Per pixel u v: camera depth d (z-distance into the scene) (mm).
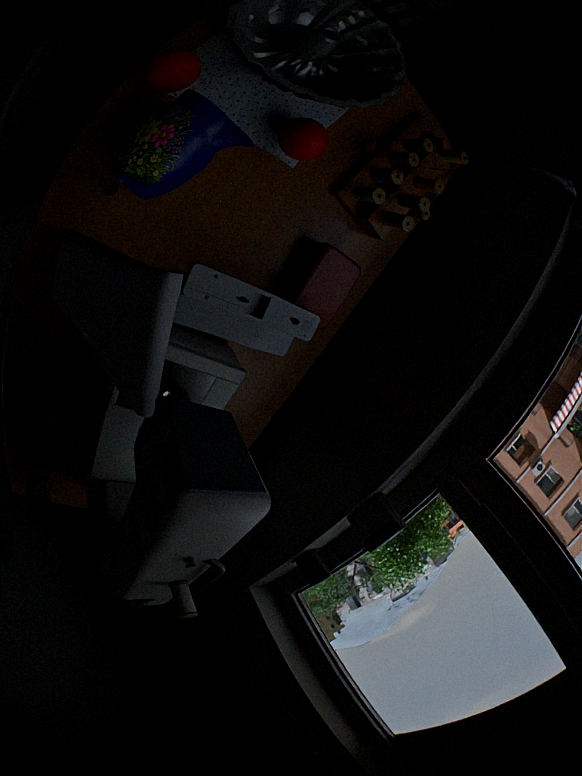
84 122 322
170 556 216
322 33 107
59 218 212
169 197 270
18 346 269
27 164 300
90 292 212
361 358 676
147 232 287
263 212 337
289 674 495
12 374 283
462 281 509
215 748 426
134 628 1017
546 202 335
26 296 242
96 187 214
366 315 697
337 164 322
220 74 170
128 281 177
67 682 391
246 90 201
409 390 558
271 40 137
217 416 286
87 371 357
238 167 280
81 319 219
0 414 697
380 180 330
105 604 1034
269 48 148
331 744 261
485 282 466
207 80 172
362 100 198
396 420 563
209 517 195
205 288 312
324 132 235
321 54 150
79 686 421
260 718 455
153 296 173
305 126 224
